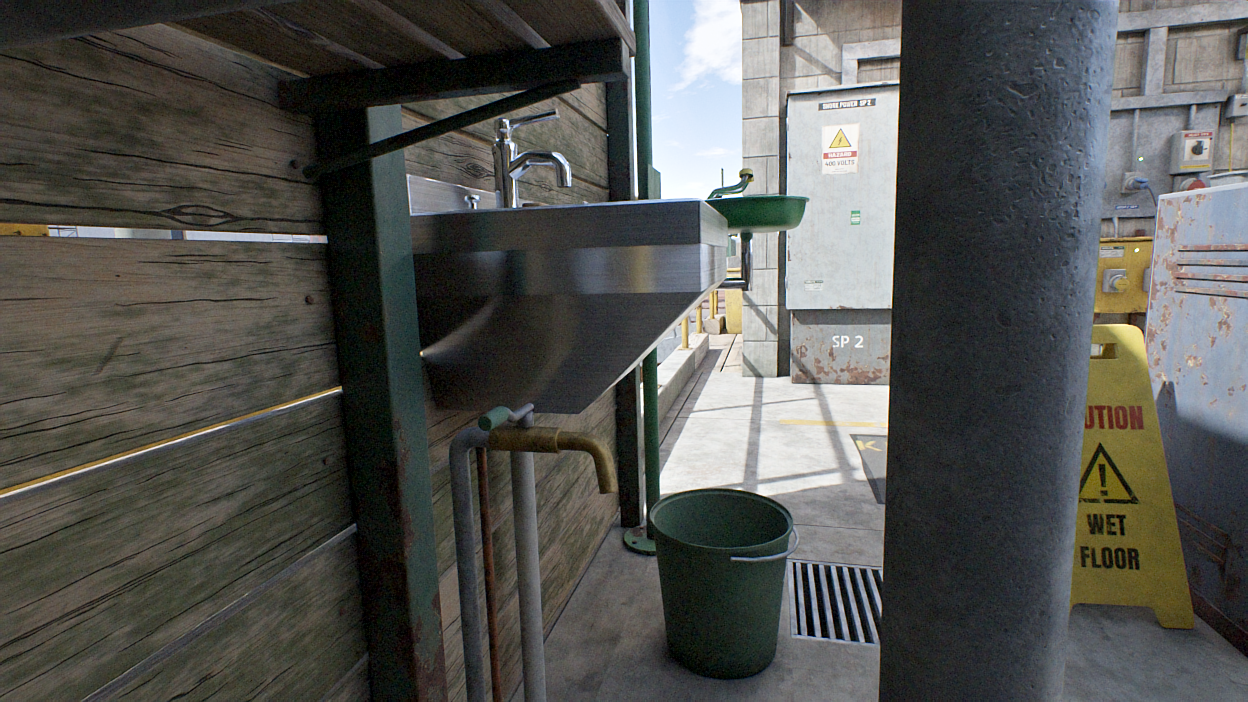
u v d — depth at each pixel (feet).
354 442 2.057
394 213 2.004
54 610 1.233
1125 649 3.875
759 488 6.741
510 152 2.858
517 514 3.117
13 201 1.160
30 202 1.187
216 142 1.584
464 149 2.874
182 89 1.492
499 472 3.255
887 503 0.344
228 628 1.626
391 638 2.142
